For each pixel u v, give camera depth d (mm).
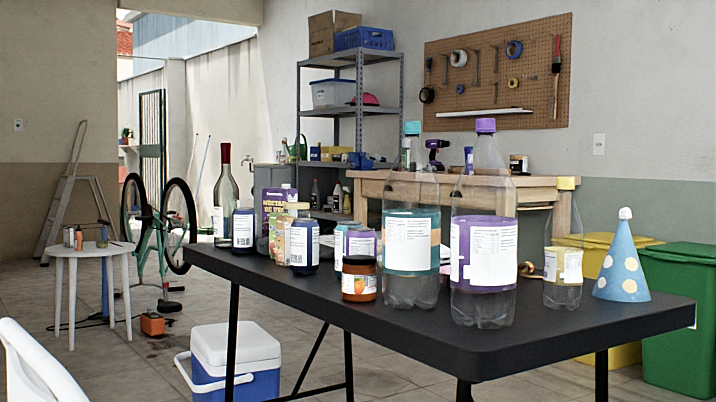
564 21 3689
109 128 6245
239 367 2185
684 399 2670
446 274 1281
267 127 6930
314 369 2987
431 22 4675
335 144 5733
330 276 1410
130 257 6082
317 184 5498
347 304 1149
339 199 5187
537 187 3511
